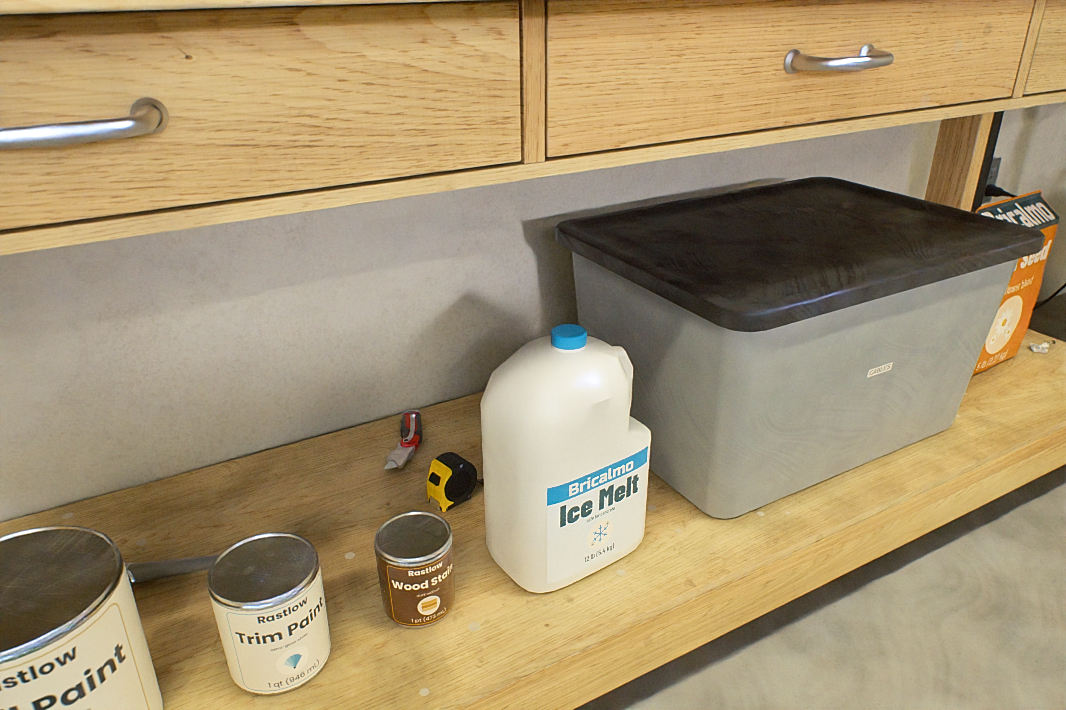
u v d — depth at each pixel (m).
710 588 0.948
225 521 1.058
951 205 1.678
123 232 0.485
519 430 0.838
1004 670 1.097
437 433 1.254
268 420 1.231
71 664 0.648
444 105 0.556
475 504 1.087
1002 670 1.097
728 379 0.938
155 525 1.052
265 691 0.798
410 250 1.242
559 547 0.900
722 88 0.673
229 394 1.184
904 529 1.137
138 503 1.096
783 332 0.924
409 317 1.286
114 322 1.065
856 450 1.133
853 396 1.064
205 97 0.479
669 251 1.061
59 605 0.659
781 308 0.877
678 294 0.939
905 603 1.214
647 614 0.904
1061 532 1.363
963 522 1.389
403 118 0.545
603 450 0.882
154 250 1.056
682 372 1.010
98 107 0.454
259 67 0.488
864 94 0.761
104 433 1.114
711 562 0.977
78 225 0.472
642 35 0.615
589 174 1.356
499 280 1.346
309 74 0.504
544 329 1.434
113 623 0.682
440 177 0.575
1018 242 1.073
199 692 0.807
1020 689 1.068
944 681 1.081
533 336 1.427
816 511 1.066
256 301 1.151
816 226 1.157
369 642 0.865
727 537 1.019
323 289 1.195
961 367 1.180
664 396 1.063
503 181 0.602
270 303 1.163
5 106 0.432
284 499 1.101
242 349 1.168
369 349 1.272
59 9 0.372
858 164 1.687
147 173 0.479
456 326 1.338
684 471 1.074
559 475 0.857
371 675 0.825
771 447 1.020
